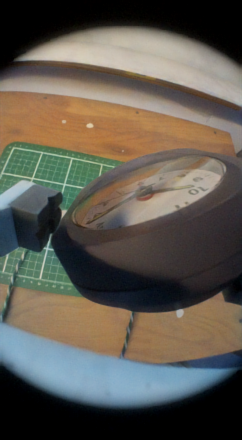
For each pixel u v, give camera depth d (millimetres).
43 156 263
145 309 50
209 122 364
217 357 957
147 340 212
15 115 282
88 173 268
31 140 271
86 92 316
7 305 194
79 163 271
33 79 284
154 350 209
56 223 65
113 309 217
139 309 51
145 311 51
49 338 192
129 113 332
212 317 237
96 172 271
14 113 283
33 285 205
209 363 937
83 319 207
